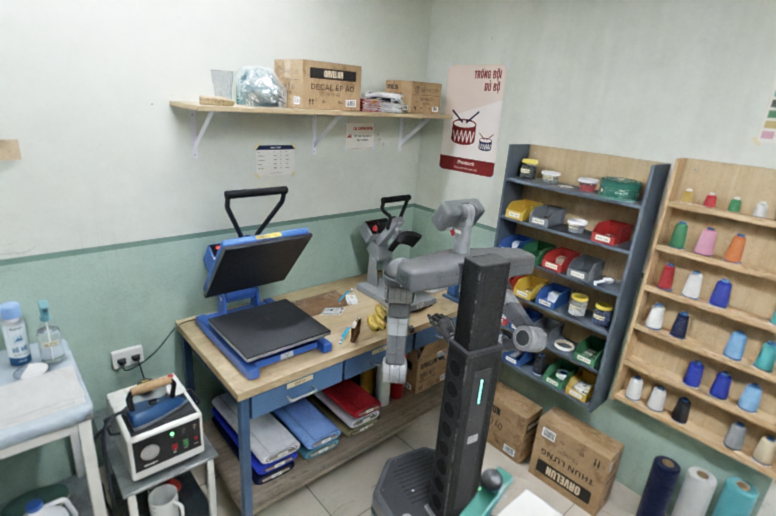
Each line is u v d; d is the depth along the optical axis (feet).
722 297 5.686
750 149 5.425
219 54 6.368
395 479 6.592
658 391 6.464
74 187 5.700
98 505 5.167
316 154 7.874
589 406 6.928
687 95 5.806
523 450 8.108
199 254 7.015
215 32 6.252
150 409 5.474
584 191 6.623
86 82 5.473
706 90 5.649
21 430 4.405
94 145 5.711
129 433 5.328
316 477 6.914
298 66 6.352
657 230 6.031
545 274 7.716
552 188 6.783
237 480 6.697
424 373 8.895
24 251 5.553
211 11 6.144
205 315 6.885
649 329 6.320
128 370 6.407
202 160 6.635
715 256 5.800
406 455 7.048
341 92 6.817
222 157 6.815
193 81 6.249
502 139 7.937
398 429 7.984
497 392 8.462
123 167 5.993
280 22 6.801
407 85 7.835
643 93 6.176
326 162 8.056
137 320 6.686
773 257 5.410
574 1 6.649
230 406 7.452
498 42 7.681
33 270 5.669
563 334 7.652
